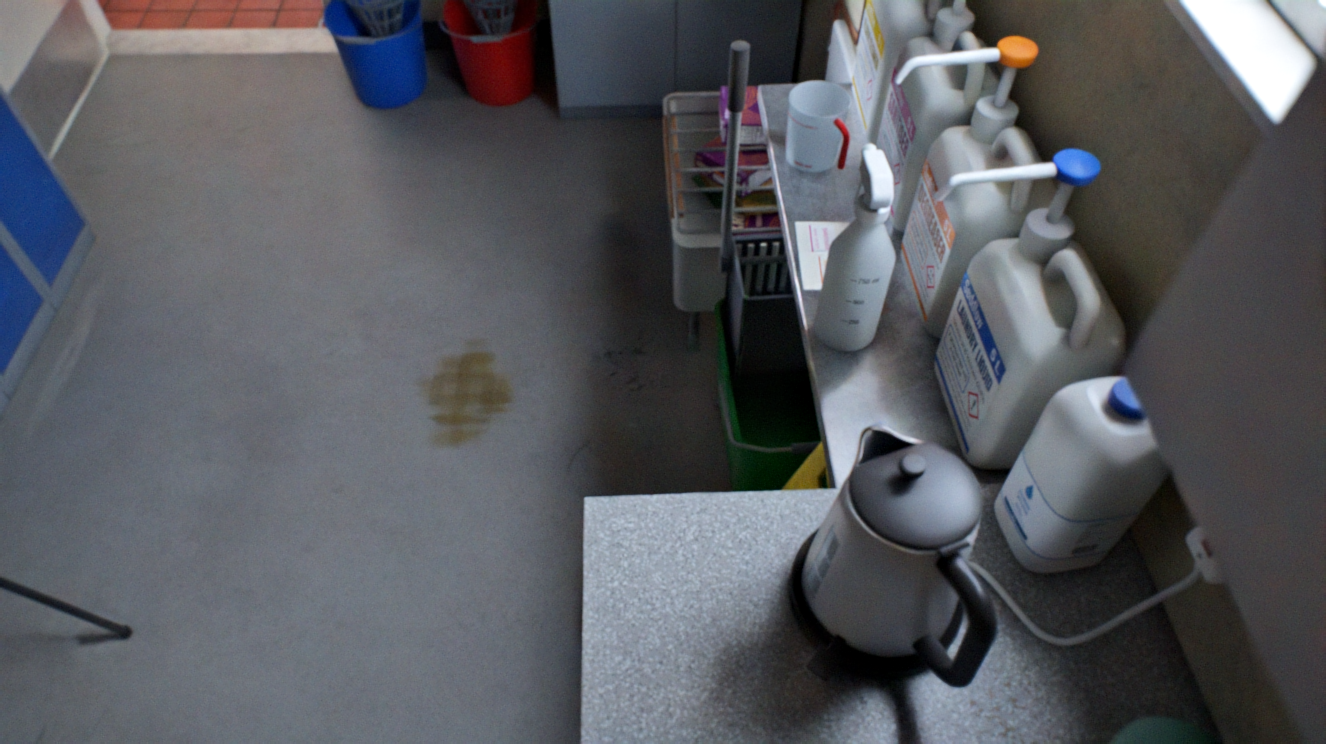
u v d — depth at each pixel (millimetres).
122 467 2197
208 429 2266
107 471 2190
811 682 939
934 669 881
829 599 911
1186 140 930
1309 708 362
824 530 906
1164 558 991
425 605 1968
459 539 2068
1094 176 962
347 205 2800
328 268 2626
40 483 2170
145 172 2899
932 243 1247
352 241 2698
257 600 1978
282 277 2603
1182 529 957
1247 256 387
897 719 915
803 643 965
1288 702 373
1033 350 989
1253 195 382
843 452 1179
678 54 2887
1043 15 1234
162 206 2796
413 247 2681
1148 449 850
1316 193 349
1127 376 481
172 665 1890
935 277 1240
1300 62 833
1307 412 356
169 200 2814
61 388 2350
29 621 1953
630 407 2305
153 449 2229
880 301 1225
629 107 3049
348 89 3189
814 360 1278
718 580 1011
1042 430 926
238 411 2301
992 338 1051
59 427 2272
